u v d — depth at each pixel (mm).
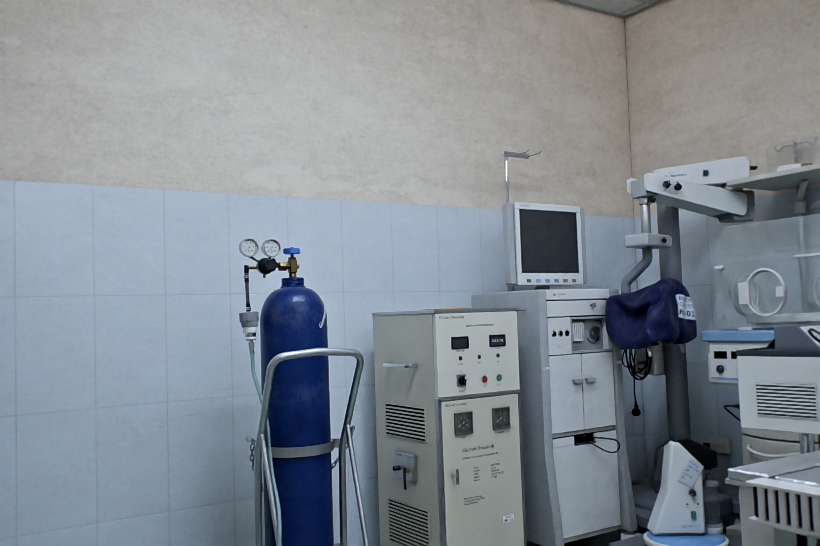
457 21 3739
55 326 2698
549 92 4038
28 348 2649
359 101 3416
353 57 3414
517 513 3006
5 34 2674
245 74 3136
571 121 4111
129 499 2794
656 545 2851
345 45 3396
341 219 3330
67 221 2740
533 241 3407
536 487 3182
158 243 2906
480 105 3784
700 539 2865
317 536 2558
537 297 3175
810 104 3478
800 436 2543
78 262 2751
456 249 3650
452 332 2889
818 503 799
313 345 2595
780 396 2411
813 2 3468
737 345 3162
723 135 3848
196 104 3019
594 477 3290
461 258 3662
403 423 3017
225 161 3068
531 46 3990
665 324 3115
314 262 3248
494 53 3853
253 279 3098
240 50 3131
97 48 2834
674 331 3130
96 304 2775
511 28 3923
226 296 3034
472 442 2907
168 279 2917
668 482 2932
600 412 3334
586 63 4199
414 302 3504
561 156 4056
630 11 4285
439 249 3597
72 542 2686
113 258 2816
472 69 3771
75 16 2800
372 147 3437
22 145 2680
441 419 2838
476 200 3734
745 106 3747
